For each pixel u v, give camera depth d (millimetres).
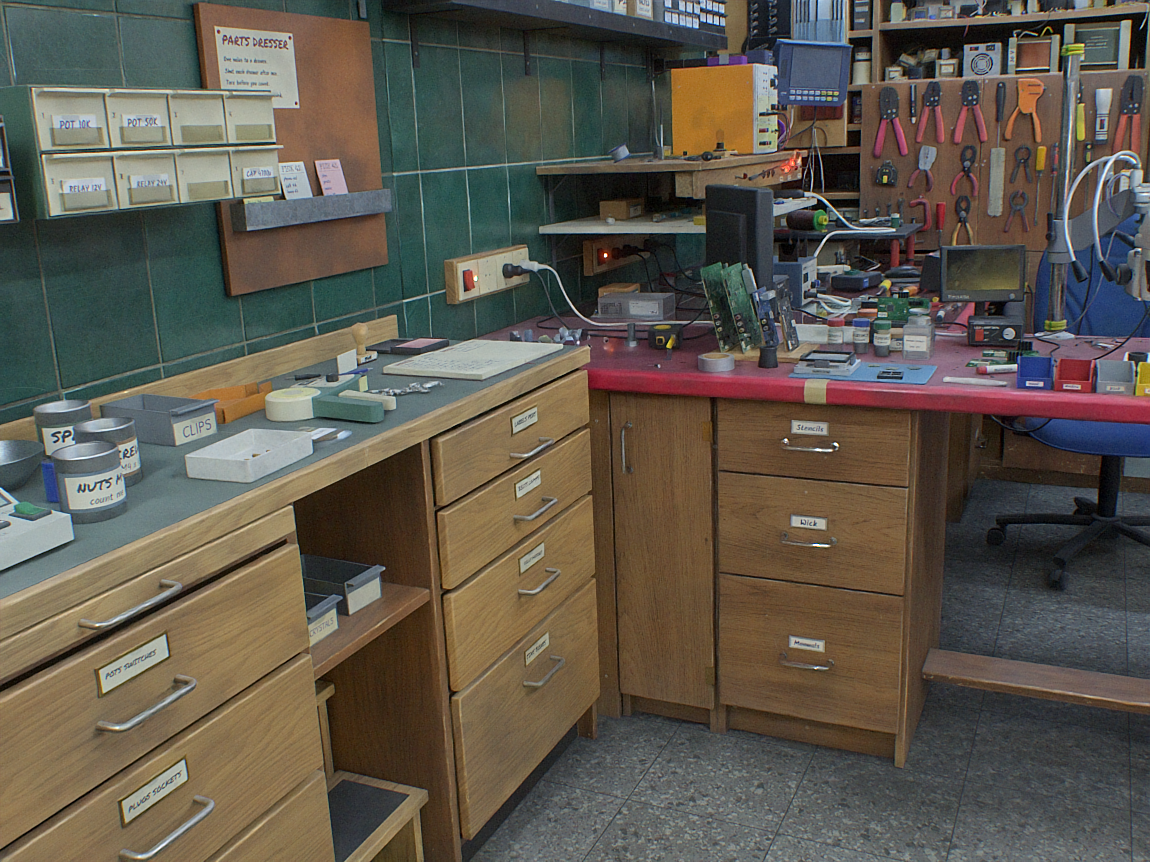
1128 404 1842
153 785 1207
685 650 2359
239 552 1313
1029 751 2272
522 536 1973
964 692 2522
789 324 2302
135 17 1693
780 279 2790
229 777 1321
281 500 1379
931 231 3874
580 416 2161
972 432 3558
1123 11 3480
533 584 2027
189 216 1824
